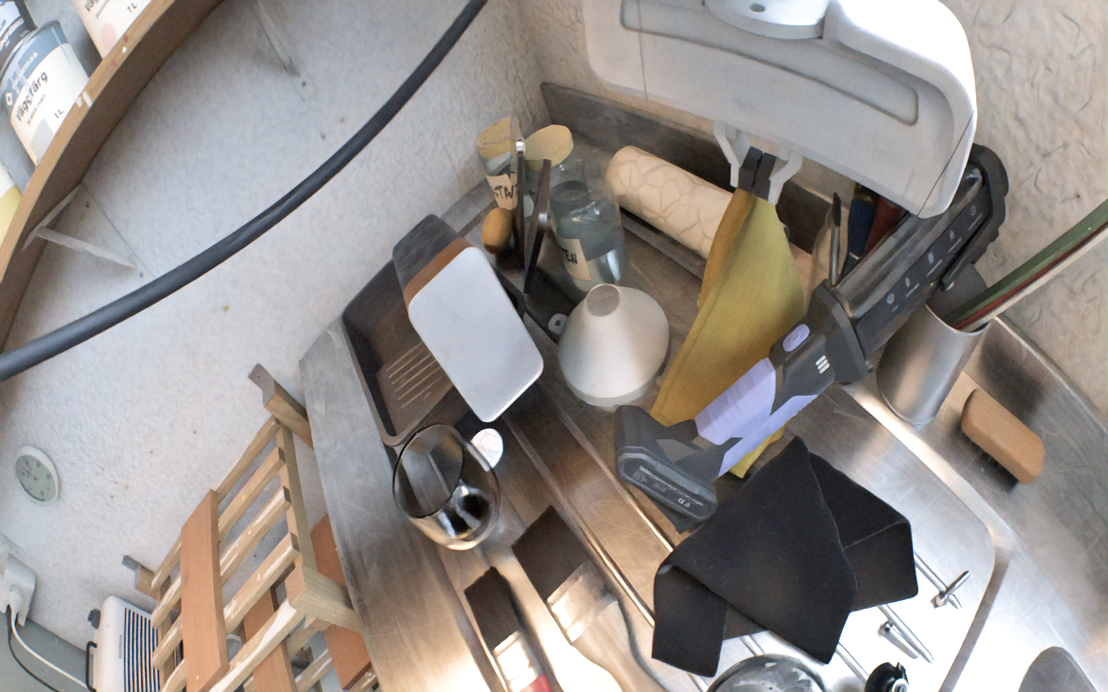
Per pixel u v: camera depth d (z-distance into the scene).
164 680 0.433
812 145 0.160
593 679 0.291
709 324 0.308
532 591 0.343
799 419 0.338
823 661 0.235
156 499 0.531
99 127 0.229
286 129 0.470
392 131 0.574
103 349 0.384
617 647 0.285
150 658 0.489
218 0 0.304
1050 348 0.188
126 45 0.176
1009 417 0.218
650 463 0.276
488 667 0.317
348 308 0.560
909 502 0.265
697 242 0.424
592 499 0.369
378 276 0.571
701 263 0.453
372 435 0.487
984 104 0.167
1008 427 0.216
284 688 0.593
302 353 0.641
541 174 0.398
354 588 0.387
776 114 0.161
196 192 0.418
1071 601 0.142
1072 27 0.072
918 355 0.247
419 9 0.502
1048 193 0.146
